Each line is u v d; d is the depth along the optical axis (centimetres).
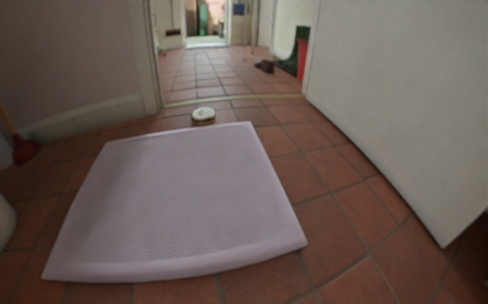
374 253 26.4
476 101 15.2
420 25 23.1
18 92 33.7
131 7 39.7
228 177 39.3
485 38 11.4
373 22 36.1
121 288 20.5
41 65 34.7
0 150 31.2
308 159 47.4
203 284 23.4
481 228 25.2
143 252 24.8
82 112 50.6
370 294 21.0
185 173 39.5
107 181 35.3
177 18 233.2
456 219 20.3
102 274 20.4
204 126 55.8
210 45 280.2
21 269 15.9
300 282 23.9
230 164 42.6
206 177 38.9
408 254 24.9
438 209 24.9
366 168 45.7
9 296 12.1
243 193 36.1
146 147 46.2
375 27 36.0
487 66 12.2
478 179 16.0
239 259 25.9
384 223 31.3
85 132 54.1
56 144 47.5
